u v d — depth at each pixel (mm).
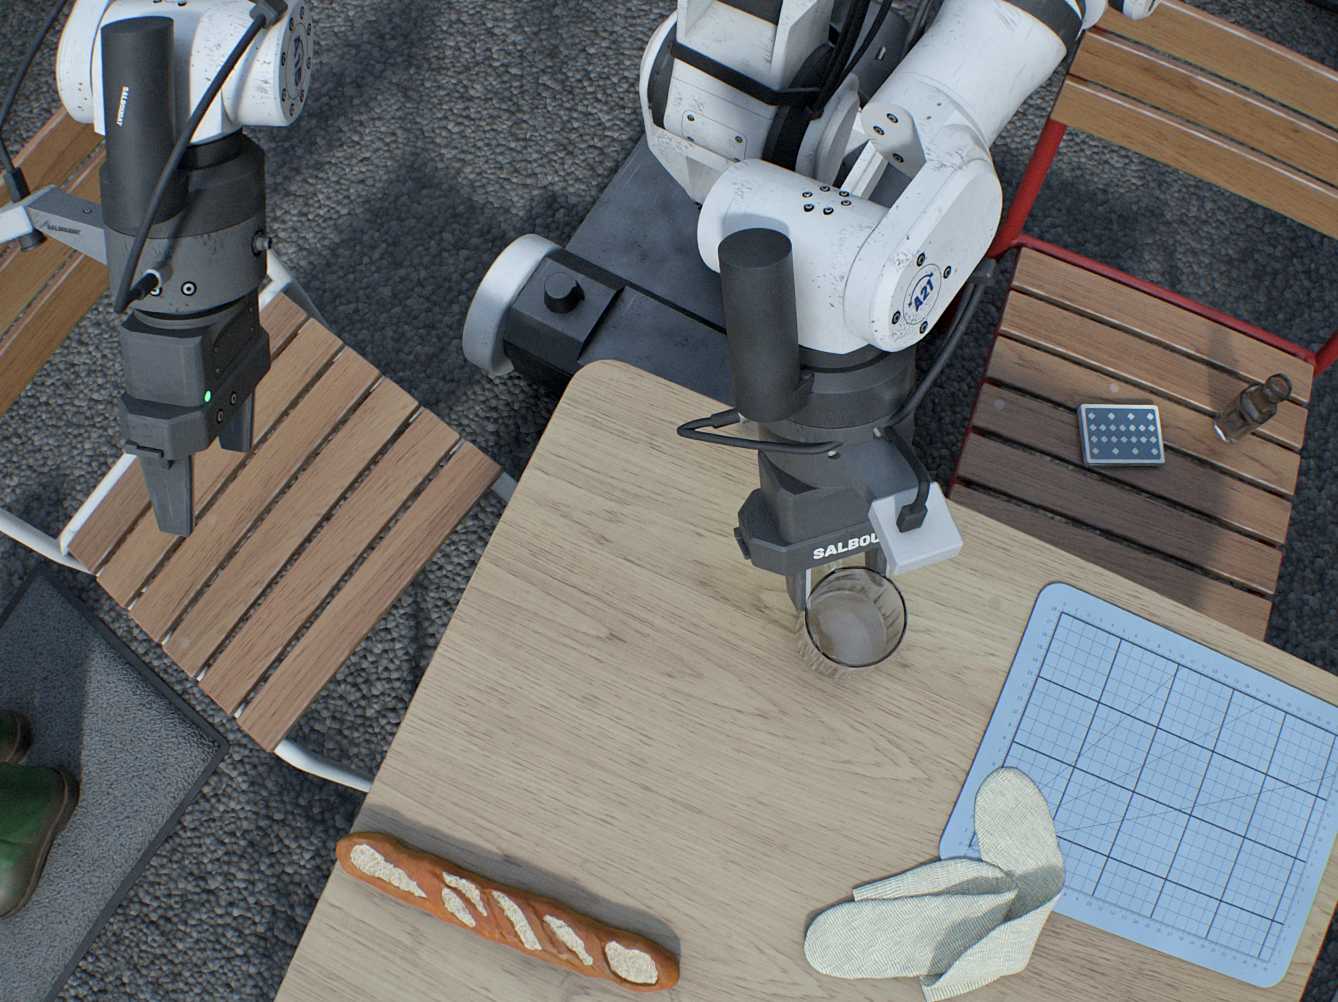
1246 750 760
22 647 1542
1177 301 1178
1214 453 1116
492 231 1702
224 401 585
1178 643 782
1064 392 1136
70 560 1165
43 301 929
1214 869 740
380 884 734
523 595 806
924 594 800
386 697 1529
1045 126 1041
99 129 480
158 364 548
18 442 1639
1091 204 1696
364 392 1157
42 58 1840
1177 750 763
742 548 694
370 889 756
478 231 1702
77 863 1460
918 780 767
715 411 837
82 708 1518
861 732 777
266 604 1099
